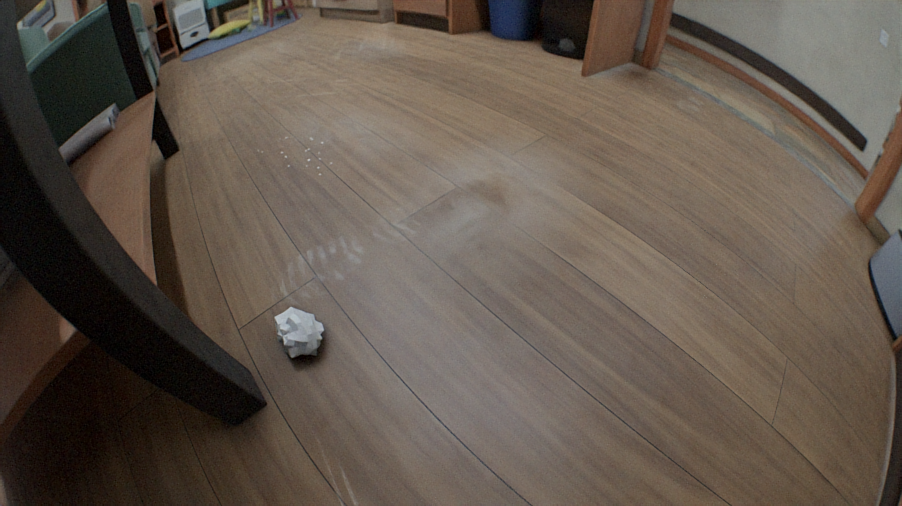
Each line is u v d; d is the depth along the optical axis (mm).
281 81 1061
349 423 340
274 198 601
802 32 937
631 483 279
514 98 885
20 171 58
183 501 234
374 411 352
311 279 476
